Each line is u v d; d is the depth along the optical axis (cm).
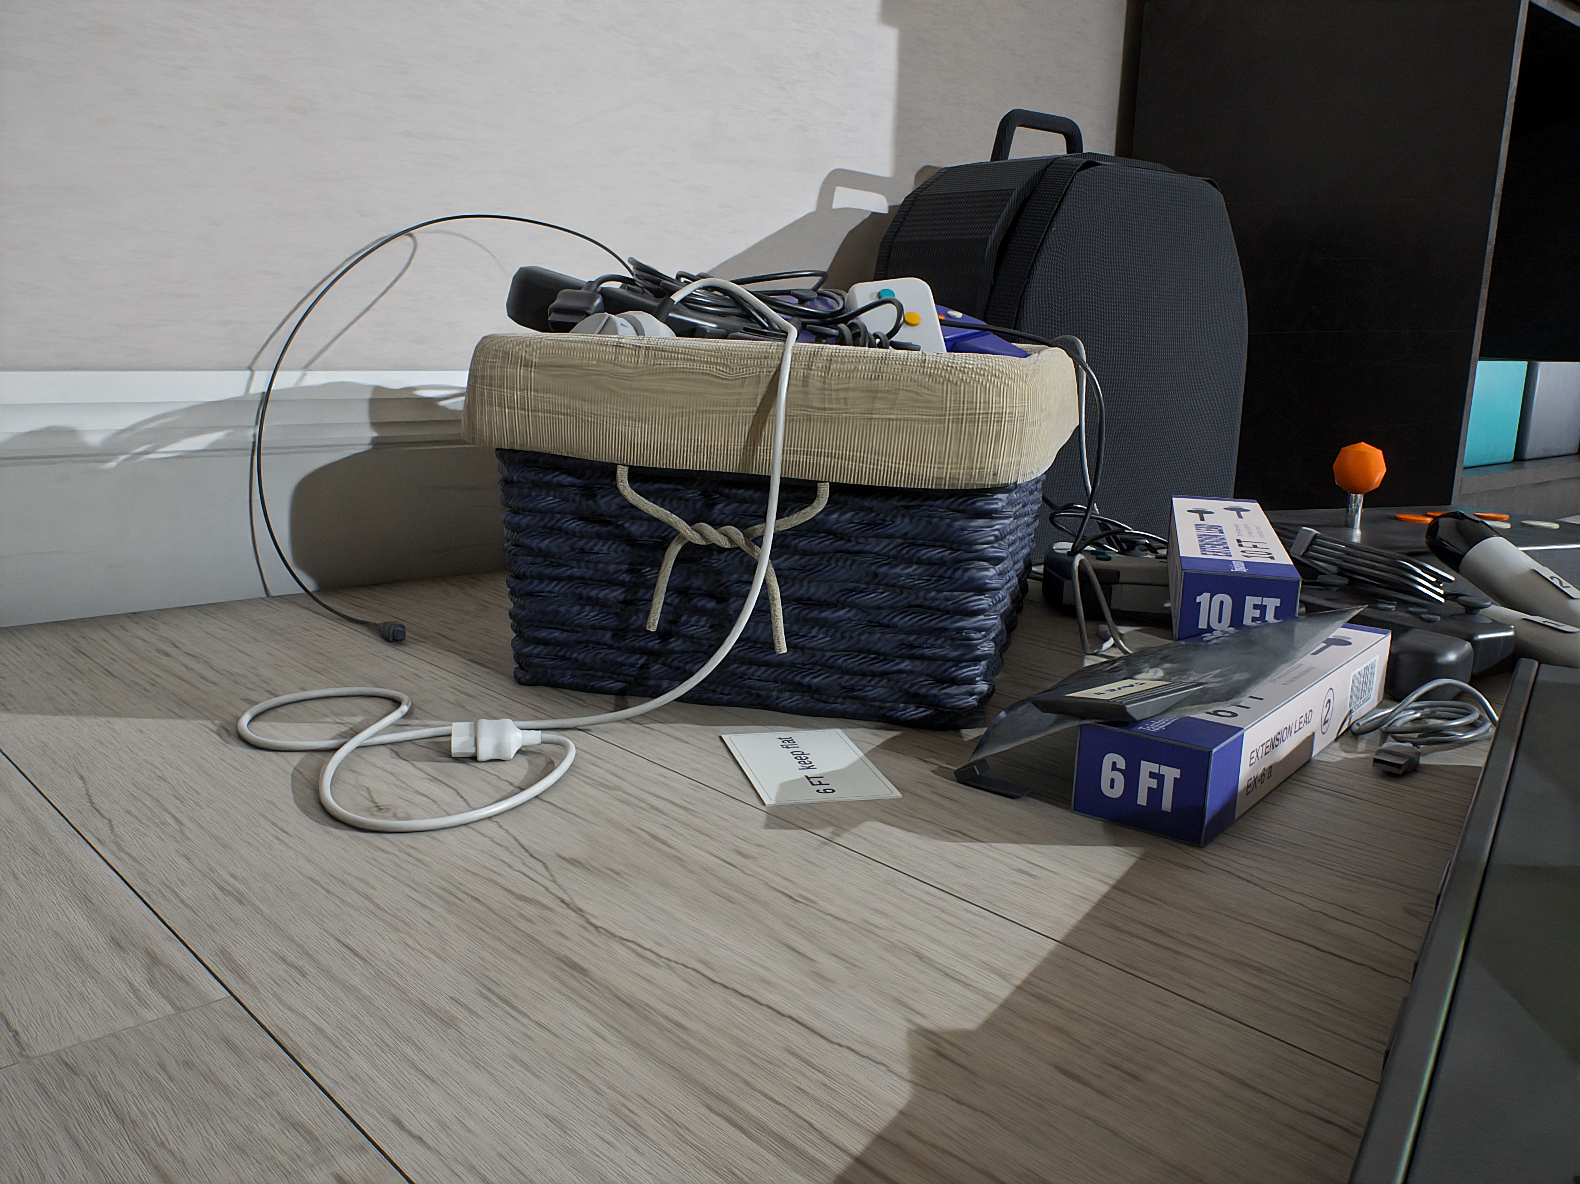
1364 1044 34.7
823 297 86.2
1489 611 76.3
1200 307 106.3
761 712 61.9
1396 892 44.3
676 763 54.4
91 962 36.6
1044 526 100.7
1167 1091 32.3
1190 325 105.4
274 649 69.8
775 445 55.5
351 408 84.4
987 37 119.7
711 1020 34.7
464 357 90.0
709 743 57.1
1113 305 99.3
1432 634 69.3
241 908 40.1
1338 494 121.9
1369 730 60.6
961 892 43.1
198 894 40.9
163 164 75.1
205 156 76.6
